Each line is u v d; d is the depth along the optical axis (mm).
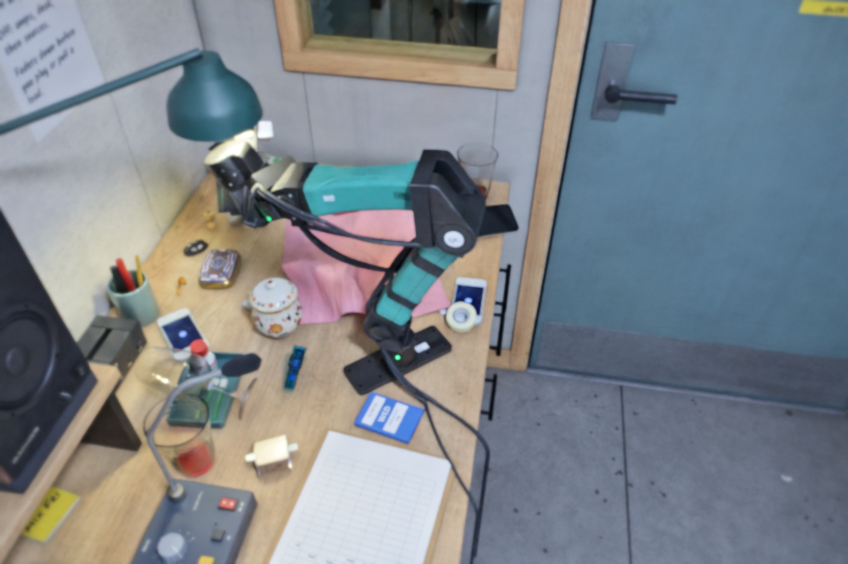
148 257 1404
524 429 1988
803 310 1785
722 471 1890
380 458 1055
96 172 1210
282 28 1462
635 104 1459
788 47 1321
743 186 1555
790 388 2004
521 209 1710
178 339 1227
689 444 1954
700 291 1800
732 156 1506
